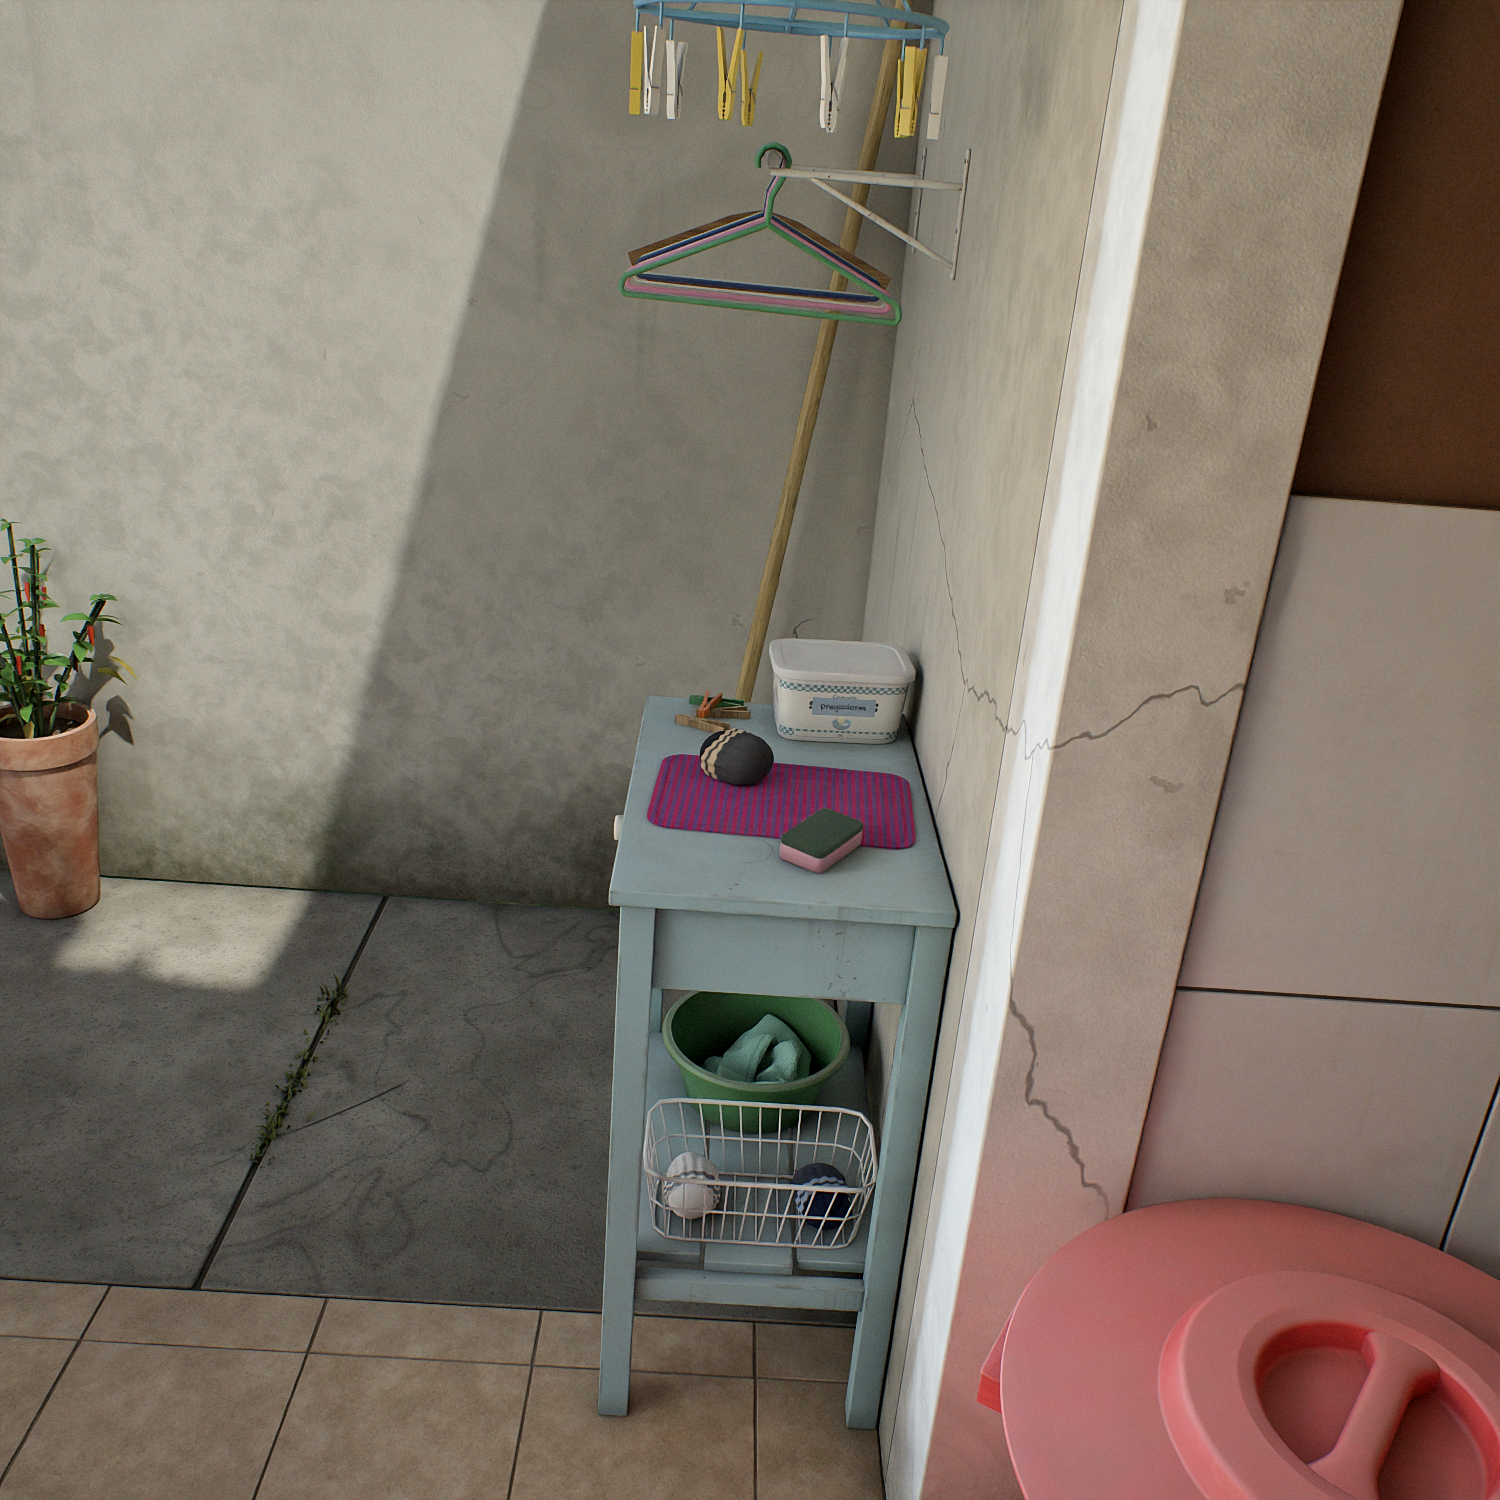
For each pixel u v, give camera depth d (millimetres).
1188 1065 1278
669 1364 1864
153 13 2278
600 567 2650
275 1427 1729
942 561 1772
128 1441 1695
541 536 2626
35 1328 1838
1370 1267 1247
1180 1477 1024
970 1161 1342
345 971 2656
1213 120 955
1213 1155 1319
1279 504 1060
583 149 2360
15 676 2561
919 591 1959
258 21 2283
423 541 2629
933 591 1830
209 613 2685
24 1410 1723
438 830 2871
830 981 1537
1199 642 1104
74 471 2576
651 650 2717
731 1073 1998
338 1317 1894
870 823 1650
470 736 2788
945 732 1658
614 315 2467
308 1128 2240
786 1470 1729
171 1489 1641
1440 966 1236
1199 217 979
